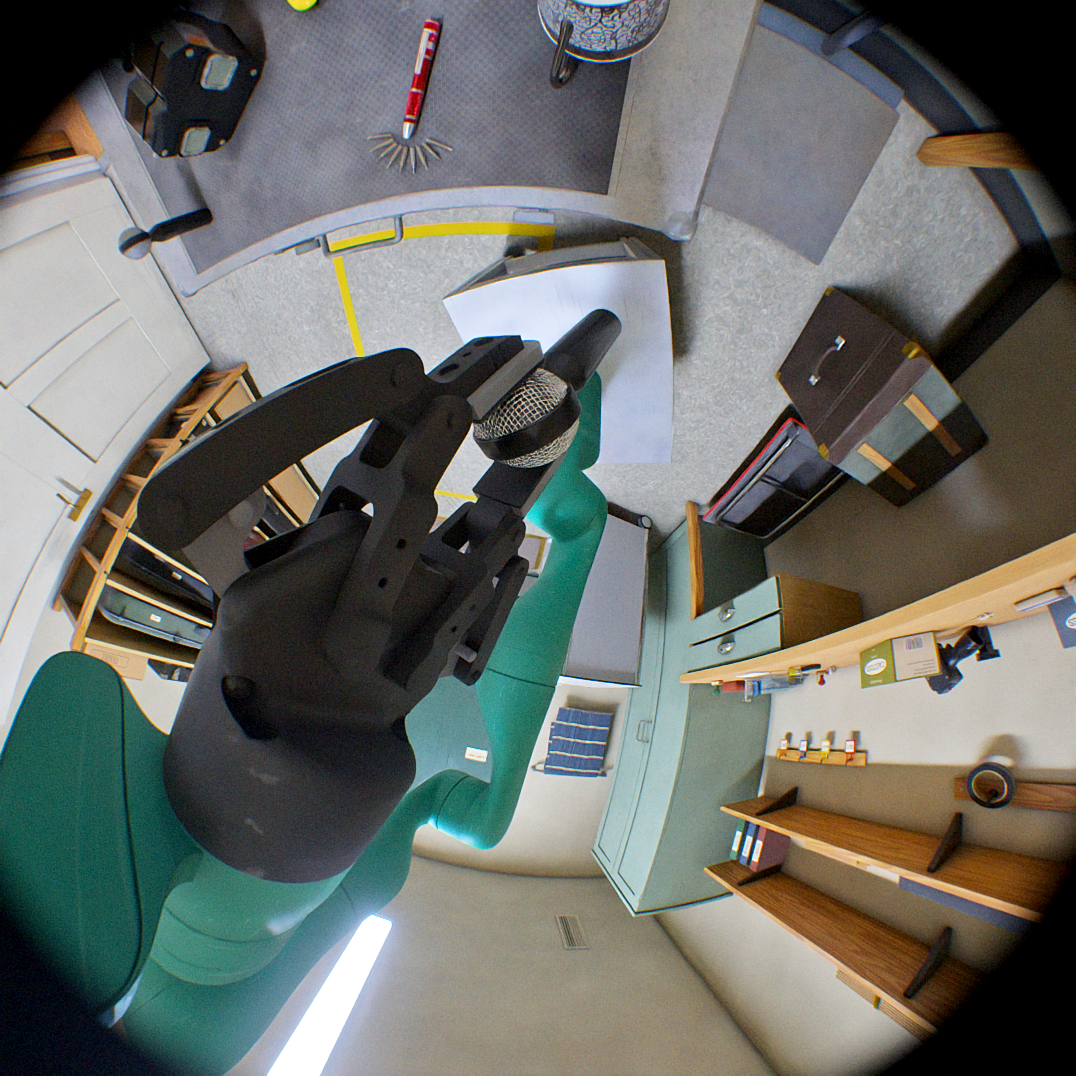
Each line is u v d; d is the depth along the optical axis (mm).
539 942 690
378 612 62
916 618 215
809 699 805
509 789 260
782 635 607
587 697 2171
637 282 328
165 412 758
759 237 344
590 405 448
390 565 62
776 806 613
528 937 728
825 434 493
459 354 77
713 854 698
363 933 502
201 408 758
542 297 390
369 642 59
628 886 739
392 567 62
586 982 407
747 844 564
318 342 880
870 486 502
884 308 288
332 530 60
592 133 88
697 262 483
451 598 91
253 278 547
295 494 1682
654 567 1850
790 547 1189
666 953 514
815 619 628
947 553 323
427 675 82
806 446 760
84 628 306
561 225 490
